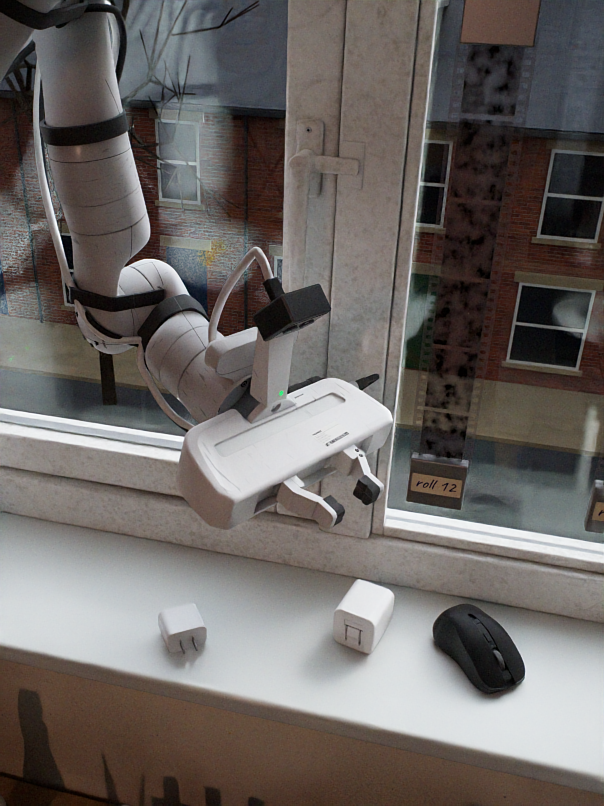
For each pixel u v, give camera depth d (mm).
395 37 646
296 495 607
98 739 904
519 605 878
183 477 607
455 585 886
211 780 889
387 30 645
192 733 859
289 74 692
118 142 649
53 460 960
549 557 854
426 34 650
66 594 877
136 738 887
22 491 977
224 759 867
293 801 872
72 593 878
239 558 941
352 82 670
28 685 889
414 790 817
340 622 811
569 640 841
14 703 910
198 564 929
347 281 752
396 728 735
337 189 715
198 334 691
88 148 637
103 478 955
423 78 666
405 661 807
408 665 803
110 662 793
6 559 925
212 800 906
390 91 666
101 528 974
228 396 710
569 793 767
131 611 857
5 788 953
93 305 709
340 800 852
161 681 776
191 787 904
